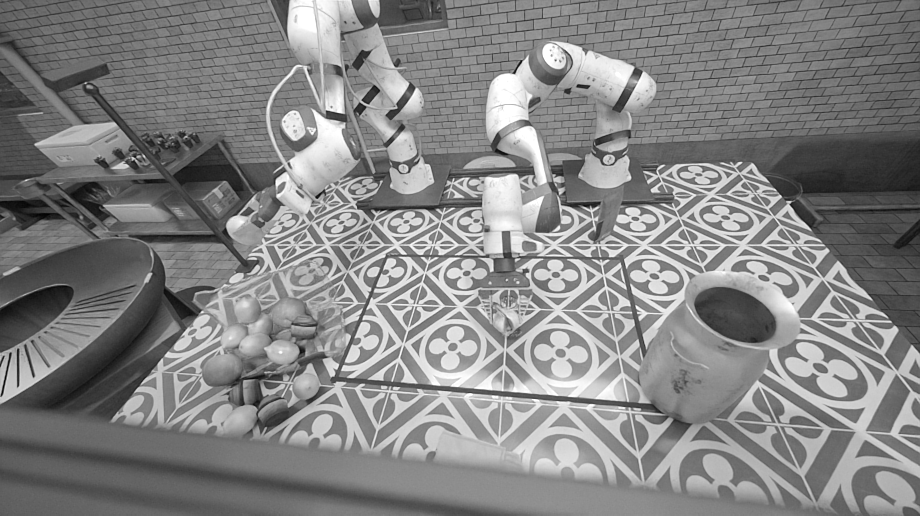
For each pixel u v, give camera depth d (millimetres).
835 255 2003
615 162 1153
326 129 698
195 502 95
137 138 860
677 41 1878
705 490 79
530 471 85
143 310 1105
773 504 75
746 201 1127
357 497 88
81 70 747
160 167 915
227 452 98
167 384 904
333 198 1472
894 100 1941
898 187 2295
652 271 968
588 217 1170
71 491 95
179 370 931
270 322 925
